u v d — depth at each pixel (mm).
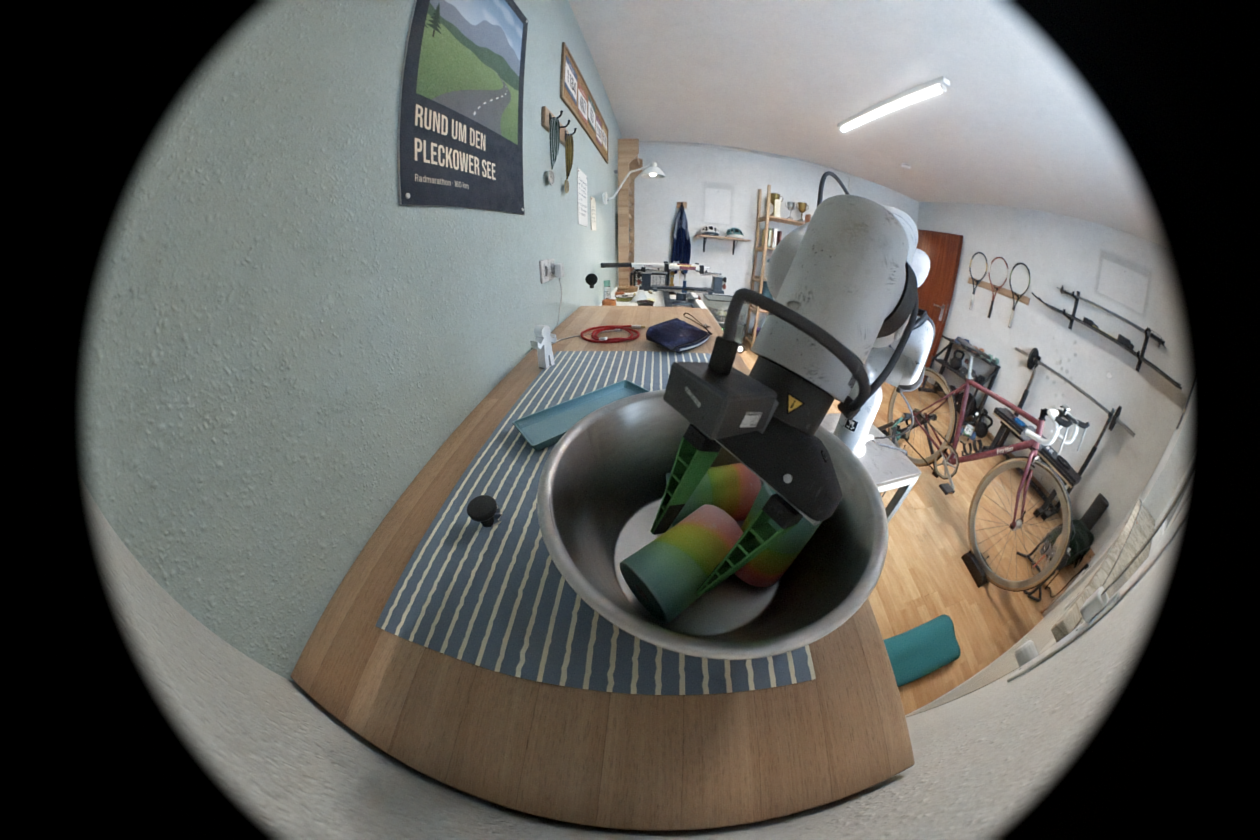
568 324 1133
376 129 199
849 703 149
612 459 333
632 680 198
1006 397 1585
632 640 231
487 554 303
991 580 698
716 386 133
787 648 117
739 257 3216
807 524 221
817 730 136
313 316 212
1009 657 256
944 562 946
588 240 1547
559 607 257
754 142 2259
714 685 190
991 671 263
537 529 340
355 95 135
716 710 170
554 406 551
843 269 137
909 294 154
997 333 1641
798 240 220
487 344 651
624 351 855
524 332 856
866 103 945
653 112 1811
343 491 269
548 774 120
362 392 307
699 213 2984
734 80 1162
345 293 254
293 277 172
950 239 1955
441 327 475
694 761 133
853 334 144
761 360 186
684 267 1627
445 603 242
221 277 83
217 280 79
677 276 3410
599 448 317
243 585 99
